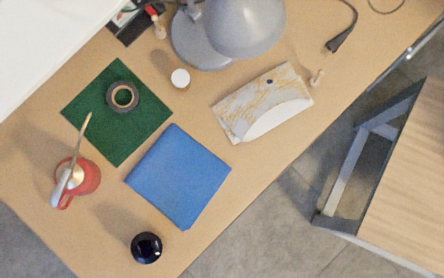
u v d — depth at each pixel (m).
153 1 1.229
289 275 2.028
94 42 1.279
